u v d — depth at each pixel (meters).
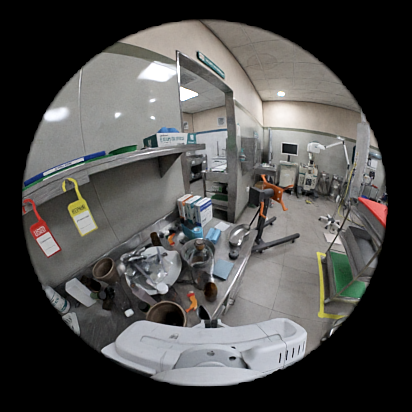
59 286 0.218
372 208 0.401
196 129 4.600
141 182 0.579
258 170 2.363
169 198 0.769
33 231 0.088
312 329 0.448
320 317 0.507
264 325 0.089
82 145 0.296
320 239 1.401
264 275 1.144
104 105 0.307
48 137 0.166
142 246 0.575
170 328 0.095
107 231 0.459
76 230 0.330
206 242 0.552
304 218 1.972
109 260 0.399
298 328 0.057
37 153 0.144
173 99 0.581
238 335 0.080
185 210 0.798
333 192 2.305
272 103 2.643
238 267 0.460
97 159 0.234
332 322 0.391
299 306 0.707
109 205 0.455
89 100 0.244
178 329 0.095
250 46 0.721
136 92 0.394
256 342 0.063
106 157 0.253
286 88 1.695
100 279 0.304
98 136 0.340
